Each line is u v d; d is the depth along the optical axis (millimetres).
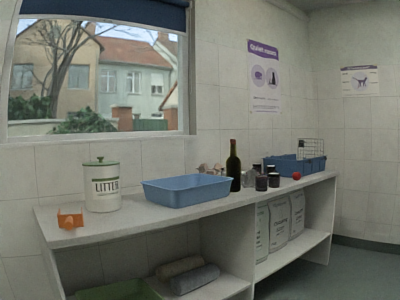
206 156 1862
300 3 2522
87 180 1130
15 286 1028
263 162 2078
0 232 1016
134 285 1383
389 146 2171
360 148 2416
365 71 2305
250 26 2126
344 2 2307
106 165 1133
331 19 2510
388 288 1526
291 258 1782
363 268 1975
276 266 1686
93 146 1371
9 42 1076
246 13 2095
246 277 1523
